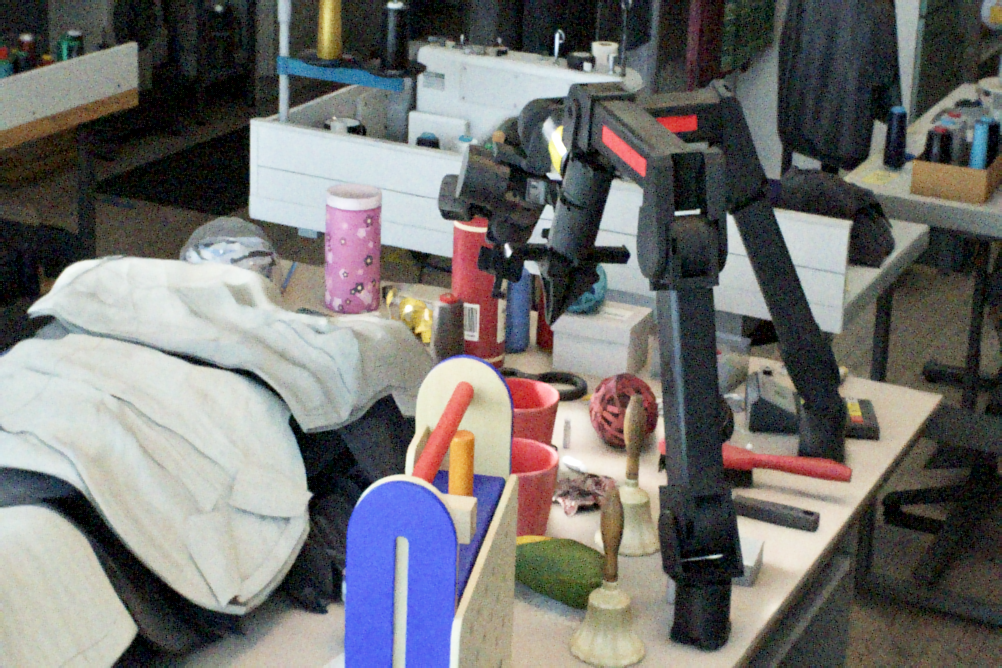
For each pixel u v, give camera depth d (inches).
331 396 92.86
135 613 83.60
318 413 92.11
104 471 86.78
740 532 101.03
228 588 86.33
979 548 188.60
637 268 148.99
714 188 89.51
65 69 190.08
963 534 191.21
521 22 254.33
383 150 155.87
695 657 89.10
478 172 103.95
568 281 101.49
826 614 123.82
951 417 171.53
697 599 89.30
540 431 103.71
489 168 104.07
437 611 72.30
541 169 103.81
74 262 203.94
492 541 78.43
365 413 94.27
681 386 89.17
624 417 108.47
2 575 76.45
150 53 304.20
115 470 87.28
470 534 77.71
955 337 241.64
